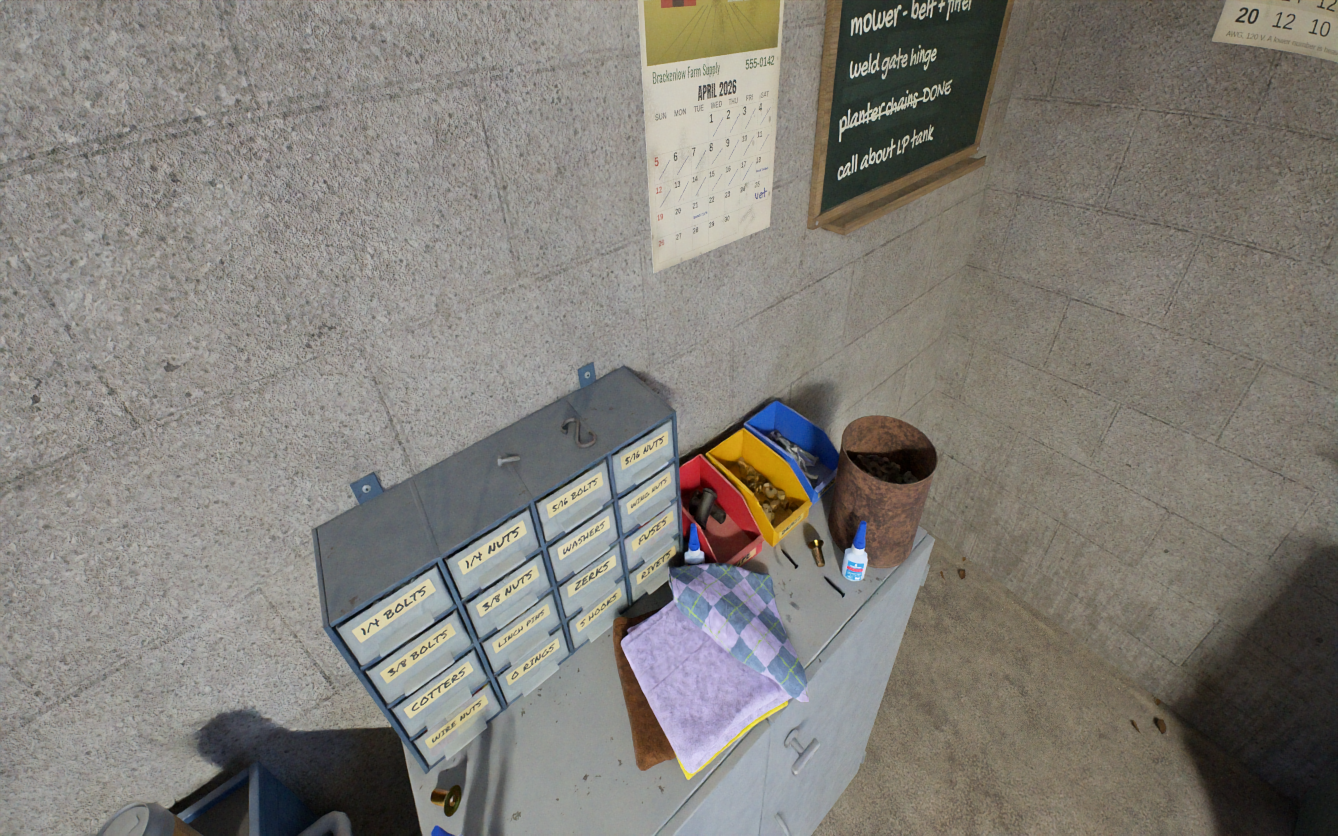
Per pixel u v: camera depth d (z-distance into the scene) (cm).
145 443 46.7
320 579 53.7
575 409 72.7
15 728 47.8
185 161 41.3
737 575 79.6
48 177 36.7
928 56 99.4
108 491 46.2
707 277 85.3
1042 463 156.1
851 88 88.6
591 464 64.1
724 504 94.7
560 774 65.4
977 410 168.2
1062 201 129.4
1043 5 119.0
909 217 121.2
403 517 59.5
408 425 62.2
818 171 90.6
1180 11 100.5
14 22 32.5
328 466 58.1
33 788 50.6
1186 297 115.3
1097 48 113.6
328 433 56.7
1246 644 126.7
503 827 61.7
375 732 77.5
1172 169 110.0
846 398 137.4
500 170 57.6
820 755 96.5
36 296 38.6
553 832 60.9
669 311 82.8
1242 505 118.8
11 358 38.9
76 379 42.0
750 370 103.7
